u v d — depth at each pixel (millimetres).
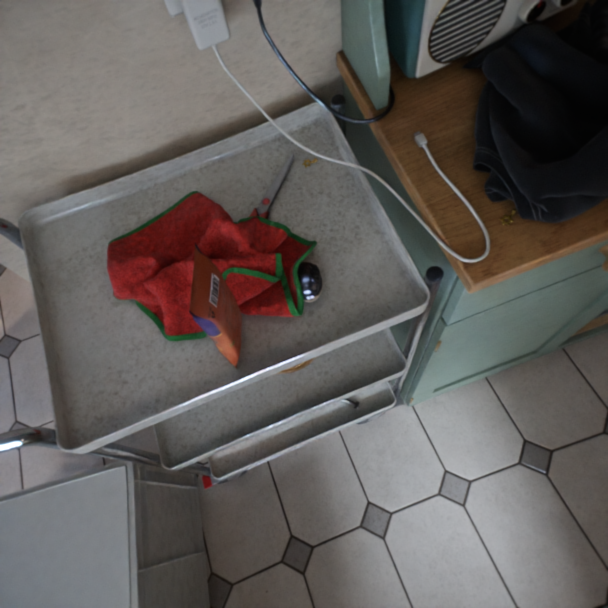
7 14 551
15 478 1444
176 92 686
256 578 1260
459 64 681
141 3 581
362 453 1340
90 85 639
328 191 705
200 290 458
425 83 678
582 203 558
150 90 670
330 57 730
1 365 1593
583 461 1273
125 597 898
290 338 622
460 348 944
